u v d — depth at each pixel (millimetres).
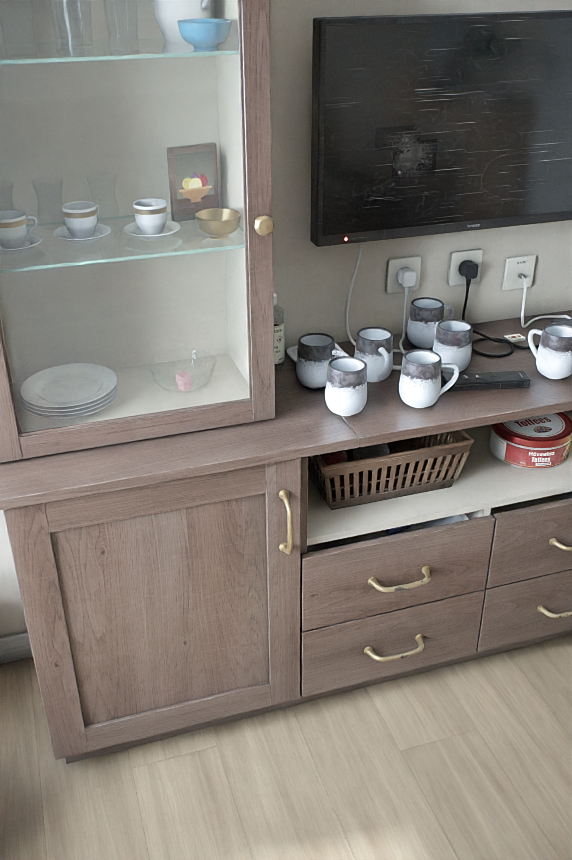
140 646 1728
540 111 1780
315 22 1579
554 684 2071
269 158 1427
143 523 1587
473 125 1748
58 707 1726
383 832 1729
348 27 1578
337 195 1729
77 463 1546
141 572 1640
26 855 1689
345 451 2032
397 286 1979
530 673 2102
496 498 1883
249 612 1776
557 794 1804
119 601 1656
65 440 1558
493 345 1990
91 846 1705
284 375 1857
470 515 1956
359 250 1861
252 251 1496
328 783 1830
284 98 1703
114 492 1526
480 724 1966
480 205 1842
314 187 1726
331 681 1945
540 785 1823
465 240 1988
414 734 1942
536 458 1969
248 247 1492
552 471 1978
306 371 1763
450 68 1676
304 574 1763
